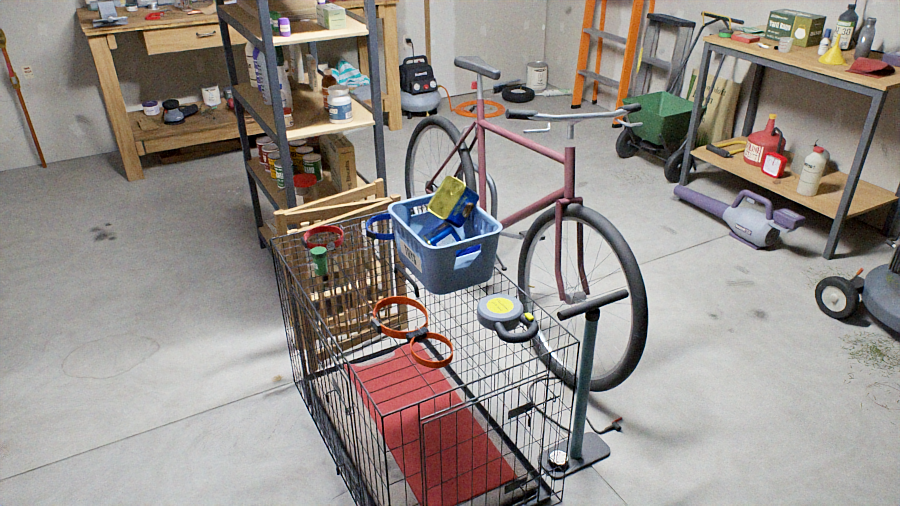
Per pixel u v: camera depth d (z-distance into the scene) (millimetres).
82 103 4207
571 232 3456
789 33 3336
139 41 4205
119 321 2815
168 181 4013
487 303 1775
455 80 5313
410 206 2024
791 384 2466
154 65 4308
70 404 2392
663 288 3010
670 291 2989
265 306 2903
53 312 2872
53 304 2923
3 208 3716
